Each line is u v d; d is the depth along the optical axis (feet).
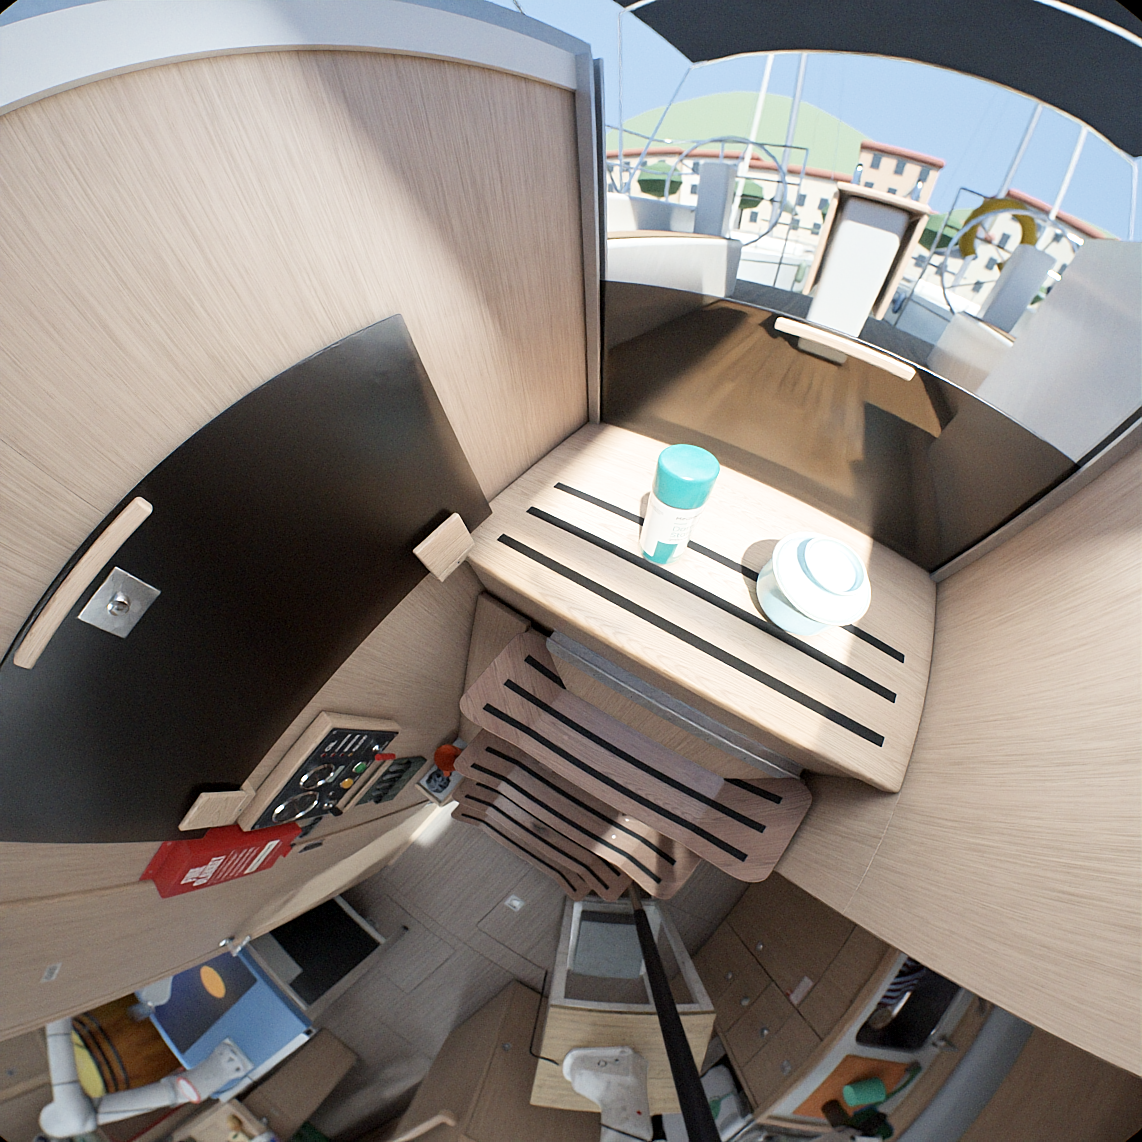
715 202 3.723
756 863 1.172
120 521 0.398
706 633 1.284
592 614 1.363
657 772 1.758
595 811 2.326
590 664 1.880
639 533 1.563
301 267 0.469
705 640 1.263
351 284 0.596
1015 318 2.074
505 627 2.159
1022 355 0.816
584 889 2.868
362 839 2.589
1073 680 0.382
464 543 1.497
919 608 1.228
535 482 1.788
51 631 0.294
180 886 0.636
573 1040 1.056
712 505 1.634
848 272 2.109
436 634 2.012
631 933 2.765
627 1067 0.792
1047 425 0.679
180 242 0.234
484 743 2.421
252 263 0.379
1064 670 0.424
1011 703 0.574
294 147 0.232
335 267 0.530
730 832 1.402
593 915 3.076
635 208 3.521
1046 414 0.681
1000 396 1.039
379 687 1.758
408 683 2.014
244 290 0.409
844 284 2.251
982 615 0.882
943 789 0.650
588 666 1.898
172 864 0.655
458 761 2.295
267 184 0.265
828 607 0.983
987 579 0.920
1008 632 0.710
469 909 3.519
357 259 0.554
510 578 1.477
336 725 1.395
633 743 1.870
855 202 1.428
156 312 0.290
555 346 1.412
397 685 1.913
